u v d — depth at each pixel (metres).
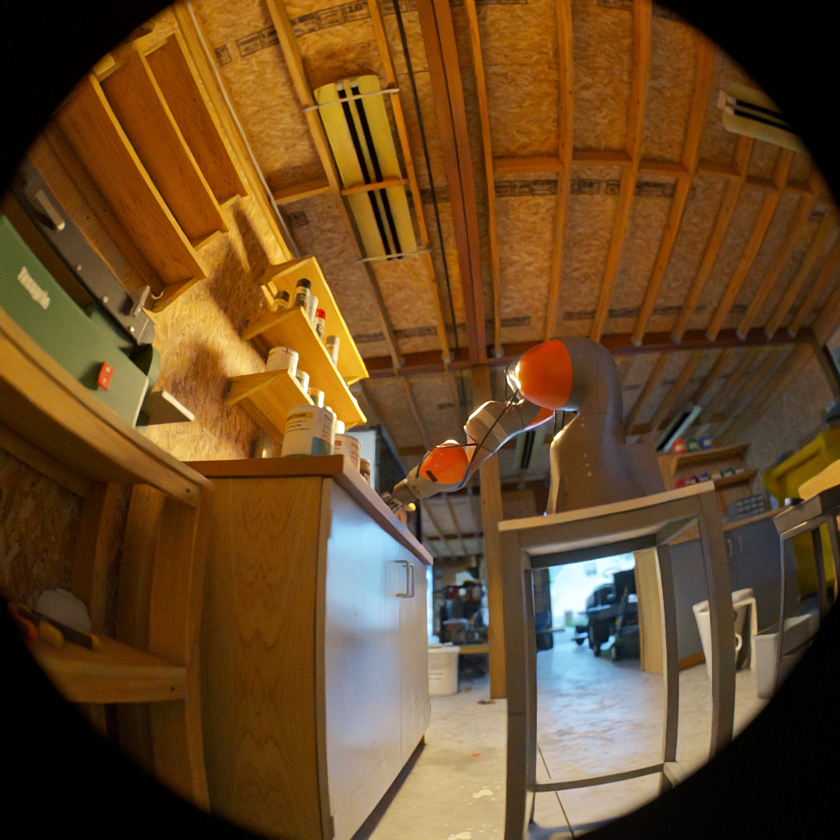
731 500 2.502
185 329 1.069
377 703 0.752
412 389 4.063
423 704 1.266
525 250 2.573
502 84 1.582
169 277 0.911
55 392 0.323
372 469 3.794
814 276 2.337
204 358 1.165
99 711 0.410
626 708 1.343
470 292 2.673
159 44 0.600
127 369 0.528
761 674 0.830
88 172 0.585
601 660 2.990
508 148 1.923
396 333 3.327
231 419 1.299
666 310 3.001
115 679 0.307
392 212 2.248
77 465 0.562
